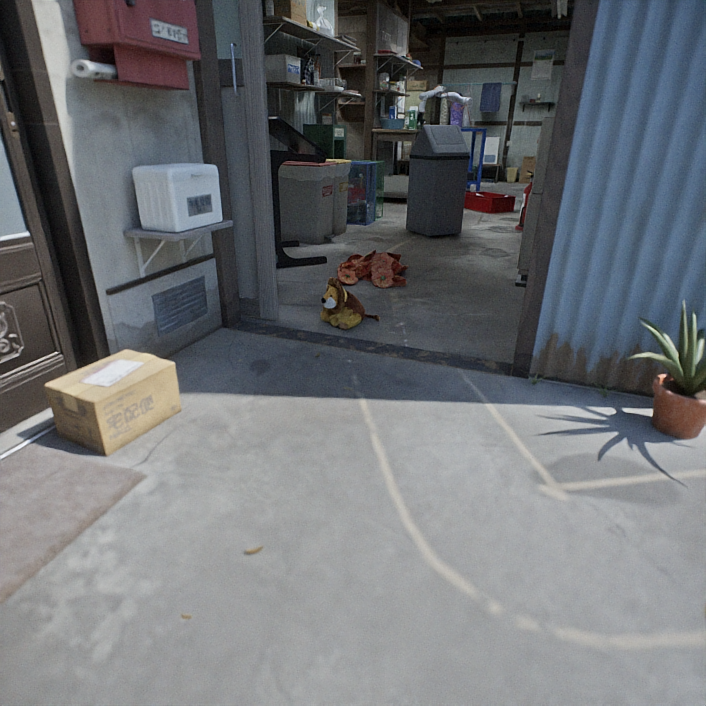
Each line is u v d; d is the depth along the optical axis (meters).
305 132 4.100
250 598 0.919
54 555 1.005
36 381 1.467
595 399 1.619
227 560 0.999
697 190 1.379
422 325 2.222
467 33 8.106
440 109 8.679
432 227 4.035
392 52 5.386
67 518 1.082
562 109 1.402
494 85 7.914
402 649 0.832
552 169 1.468
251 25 1.766
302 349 1.963
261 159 1.948
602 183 1.448
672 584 0.961
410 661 0.814
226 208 2.004
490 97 7.995
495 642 0.846
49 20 1.262
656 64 1.303
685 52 1.277
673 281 1.482
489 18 8.019
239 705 0.751
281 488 1.200
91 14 1.305
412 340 2.060
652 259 1.482
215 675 0.791
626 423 1.488
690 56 1.269
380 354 1.920
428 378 1.744
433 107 8.708
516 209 5.604
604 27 1.317
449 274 3.024
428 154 3.865
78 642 0.840
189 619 0.880
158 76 1.495
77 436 1.339
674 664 0.818
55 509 1.106
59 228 1.416
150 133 1.624
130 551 1.019
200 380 1.712
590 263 1.532
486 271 3.097
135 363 1.437
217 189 1.690
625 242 1.482
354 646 0.836
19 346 1.408
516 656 0.824
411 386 1.687
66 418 1.330
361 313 2.215
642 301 1.534
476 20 8.090
